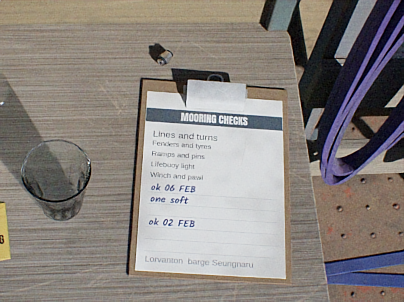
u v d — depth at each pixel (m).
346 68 1.185
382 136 1.398
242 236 1.093
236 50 1.238
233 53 1.235
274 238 1.096
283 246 1.091
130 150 1.143
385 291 1.926
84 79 1.190
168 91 1.189
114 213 1.096
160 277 1.058
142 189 1.111
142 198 1.105
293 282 1.074
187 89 1.176
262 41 1.251
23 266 1.050
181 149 1.145
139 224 1.087
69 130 1.148
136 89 1.190
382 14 1.035
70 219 1.087
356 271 1.940
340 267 1.940
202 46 1.236
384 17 1.034
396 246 1.983
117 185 1.116
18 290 1.035
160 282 1.058
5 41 1.208
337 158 1.546
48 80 1.183
